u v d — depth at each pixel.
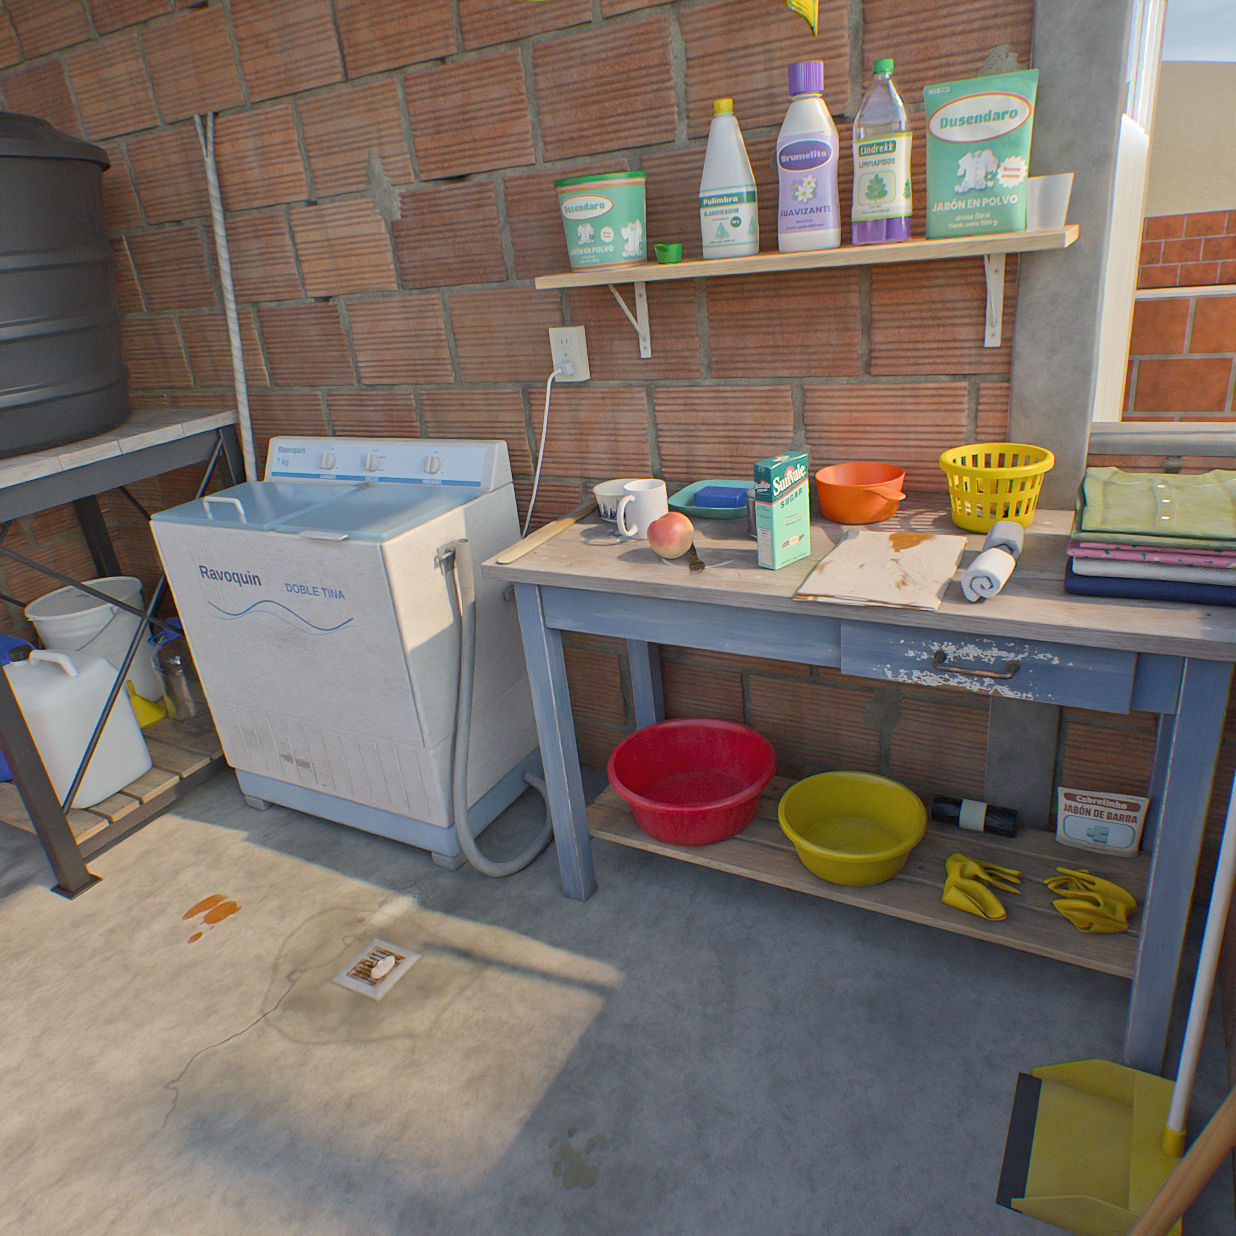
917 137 1.508
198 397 2.659
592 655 2.308
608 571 1.569
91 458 2.114
